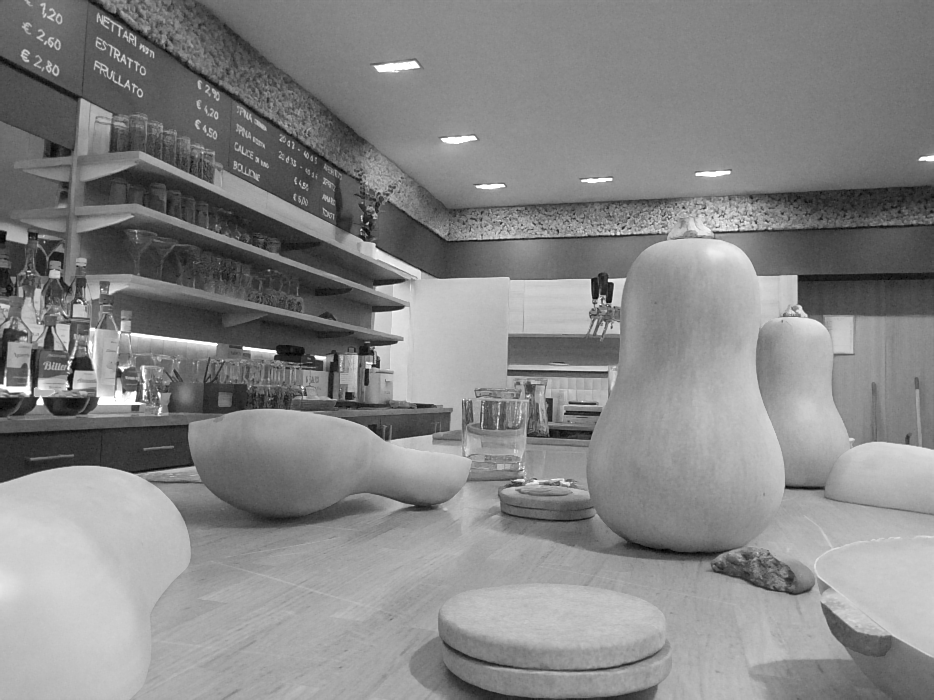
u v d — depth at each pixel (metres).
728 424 0.406
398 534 0.455
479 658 0.210
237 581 0.333
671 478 0.400
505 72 3.773
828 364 0.796
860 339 5.837
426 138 4.787
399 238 5.505
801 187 5.610
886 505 0.643
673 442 0.405
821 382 0.790
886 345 5.779
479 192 6.025
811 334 0.794
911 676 0.195
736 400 0.414
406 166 5.393
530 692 0.200
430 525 0.489
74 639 0.189
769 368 0.807
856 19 3.150
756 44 3.397
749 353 0.428
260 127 3.689
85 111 2.618
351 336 4.625
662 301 0.426
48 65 2.457
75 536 0.214
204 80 3.256
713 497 0.395
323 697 0.210
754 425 0.412
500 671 0.204
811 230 5.701
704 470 0.396
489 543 0.436
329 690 0.215
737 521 0.401
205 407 2.447
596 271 6.176
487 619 0.226
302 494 0.462
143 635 0.218
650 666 0.208
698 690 0.224
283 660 0.238
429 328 5.805
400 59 3.663
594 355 6.461
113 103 2.740
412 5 3.149
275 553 0.392
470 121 4.465
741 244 5.847
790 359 0.793
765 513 0.410
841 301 5.898
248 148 3.589
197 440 0.476
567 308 6.223
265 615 0.285
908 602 0.211
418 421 4.306
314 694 0.212
